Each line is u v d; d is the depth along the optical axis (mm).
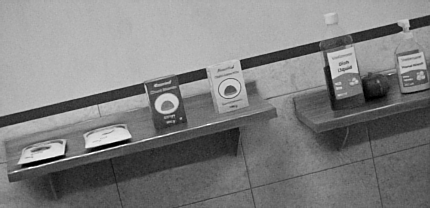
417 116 2700
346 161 2688
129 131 2502
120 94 2569
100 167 2589
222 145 2630
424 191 2735
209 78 2483
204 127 2409
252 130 2636
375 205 2719
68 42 2530
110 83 2561
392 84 2668
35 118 2545
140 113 2576
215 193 2646
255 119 2426
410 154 2713
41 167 2364
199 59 2587
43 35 2518
